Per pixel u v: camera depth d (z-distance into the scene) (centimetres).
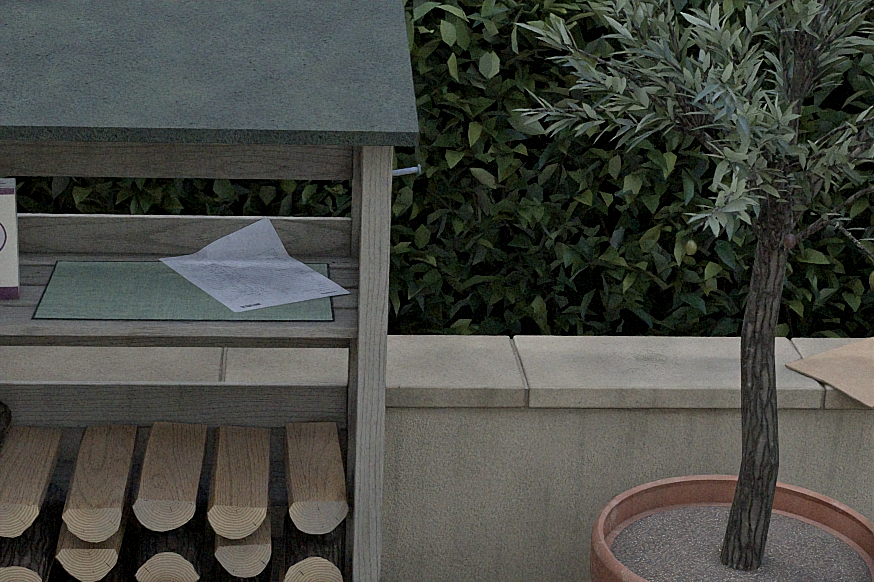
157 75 278.9
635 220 375.0
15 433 316.8
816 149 253.7
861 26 364.7
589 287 389.8
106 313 287.2
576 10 356.0
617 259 366.5
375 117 270.8
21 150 308.7
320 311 291.6
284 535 320.1
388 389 329.7
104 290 297.1
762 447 293.4
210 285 301.1
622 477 342.5
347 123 268.7
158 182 367.4
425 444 337.2
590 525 345.4
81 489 297.7
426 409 334.9
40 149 308.8
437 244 383.5
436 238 371.4
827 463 344.7
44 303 290.4
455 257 377.5
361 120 269.8
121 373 330.2
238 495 297.6
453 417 335.8
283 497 333.9
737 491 298.5
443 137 361.7
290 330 285.3
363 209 277.2
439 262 377.4
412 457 337.9
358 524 295.0
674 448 341.3
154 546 302.5
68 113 266.8
